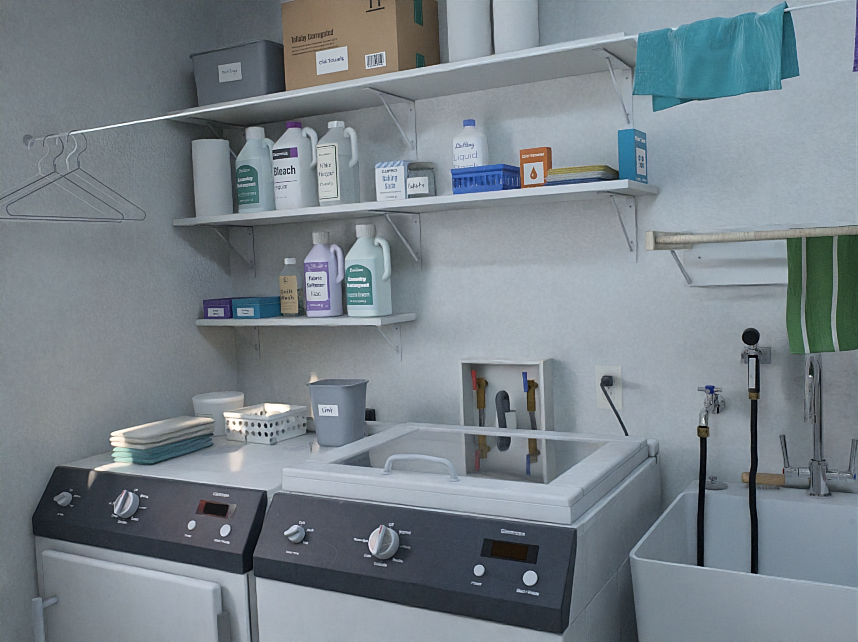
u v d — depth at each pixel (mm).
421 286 2427
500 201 2093
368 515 1681
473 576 1517
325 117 2544
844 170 1872
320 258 2426
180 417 2354
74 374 2245
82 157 2271
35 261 2144
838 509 1809
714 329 2036
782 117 1925
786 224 1920
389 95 2275
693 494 1958
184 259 2596
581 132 2159
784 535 1864
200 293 2655
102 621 1964
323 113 2524
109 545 1970
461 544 1560
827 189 1891
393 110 2426
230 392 2568
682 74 1323
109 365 2345
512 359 2249
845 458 1917
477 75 2100
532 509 1533
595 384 2194
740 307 2002
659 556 1733
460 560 1544
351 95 2278
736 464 2036
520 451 2101
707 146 2010
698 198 2030
